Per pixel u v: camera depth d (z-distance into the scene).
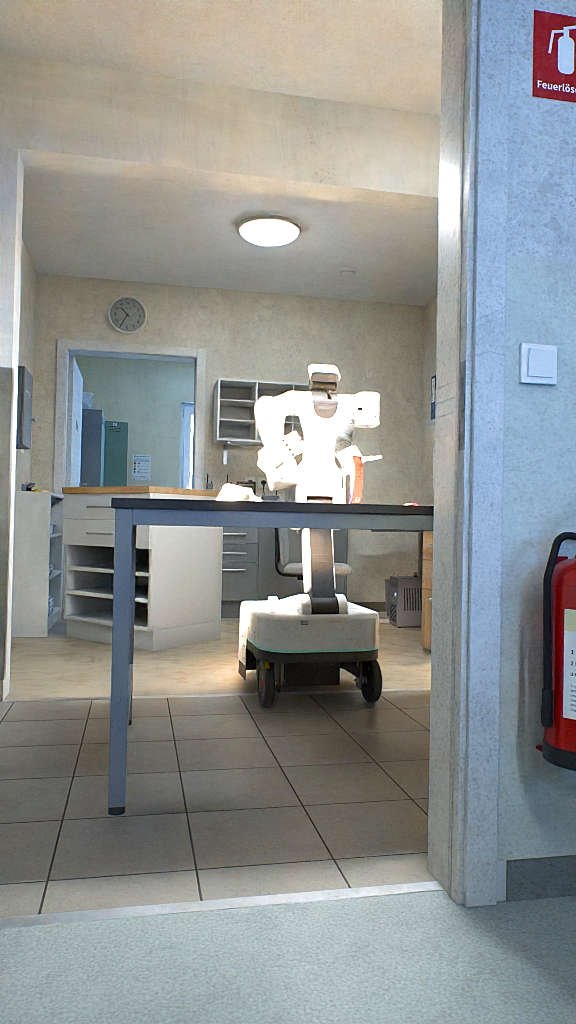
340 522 1.935
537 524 1.469
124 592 1.827
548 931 1.337
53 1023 1.067
